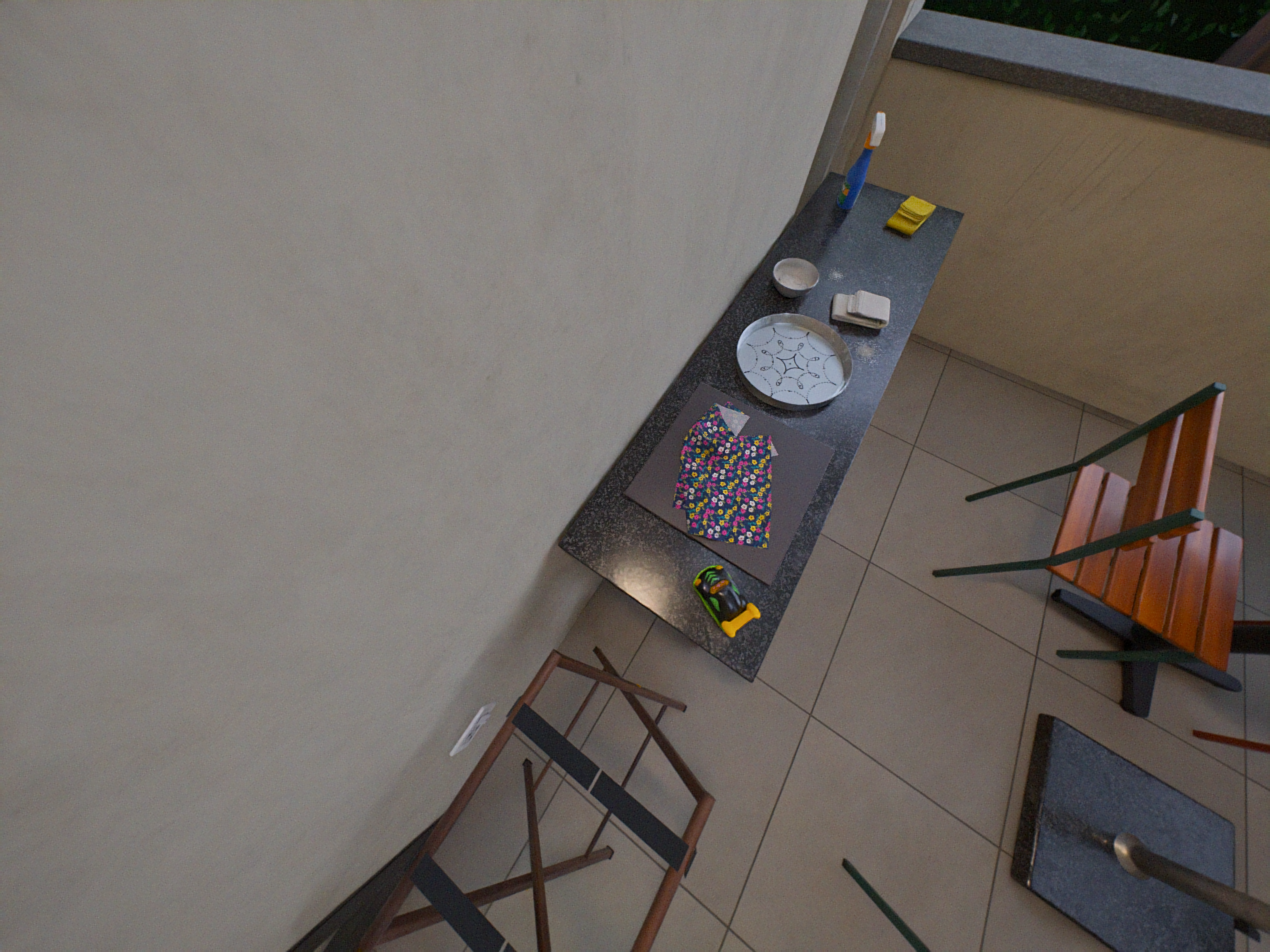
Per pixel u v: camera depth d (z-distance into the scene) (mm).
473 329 343
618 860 1182
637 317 620
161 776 296
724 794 1244
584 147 349
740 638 714
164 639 250
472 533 512
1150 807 1157
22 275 145
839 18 735
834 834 1196
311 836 543
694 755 1289
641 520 816
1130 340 1563
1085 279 1496
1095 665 1373
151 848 321
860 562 1546
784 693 1359
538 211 340
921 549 1562
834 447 879
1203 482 818
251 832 424
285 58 173
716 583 708
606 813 1116
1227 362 1453
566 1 270
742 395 946
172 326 184
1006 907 1118
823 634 1437
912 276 1107
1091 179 1293
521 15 249
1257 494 1626
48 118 134
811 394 938
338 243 225
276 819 451
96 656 223
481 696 910
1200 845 1118
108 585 212
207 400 209
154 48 145
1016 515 1612
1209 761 1250
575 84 309
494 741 690
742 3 447
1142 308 1469
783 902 1134
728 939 1104
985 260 1627
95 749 247
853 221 1218
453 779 1068
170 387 194
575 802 1244
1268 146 1068
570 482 724
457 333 330
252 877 468
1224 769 1240
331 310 239
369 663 457
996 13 3057
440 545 463
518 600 800
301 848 535
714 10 410
